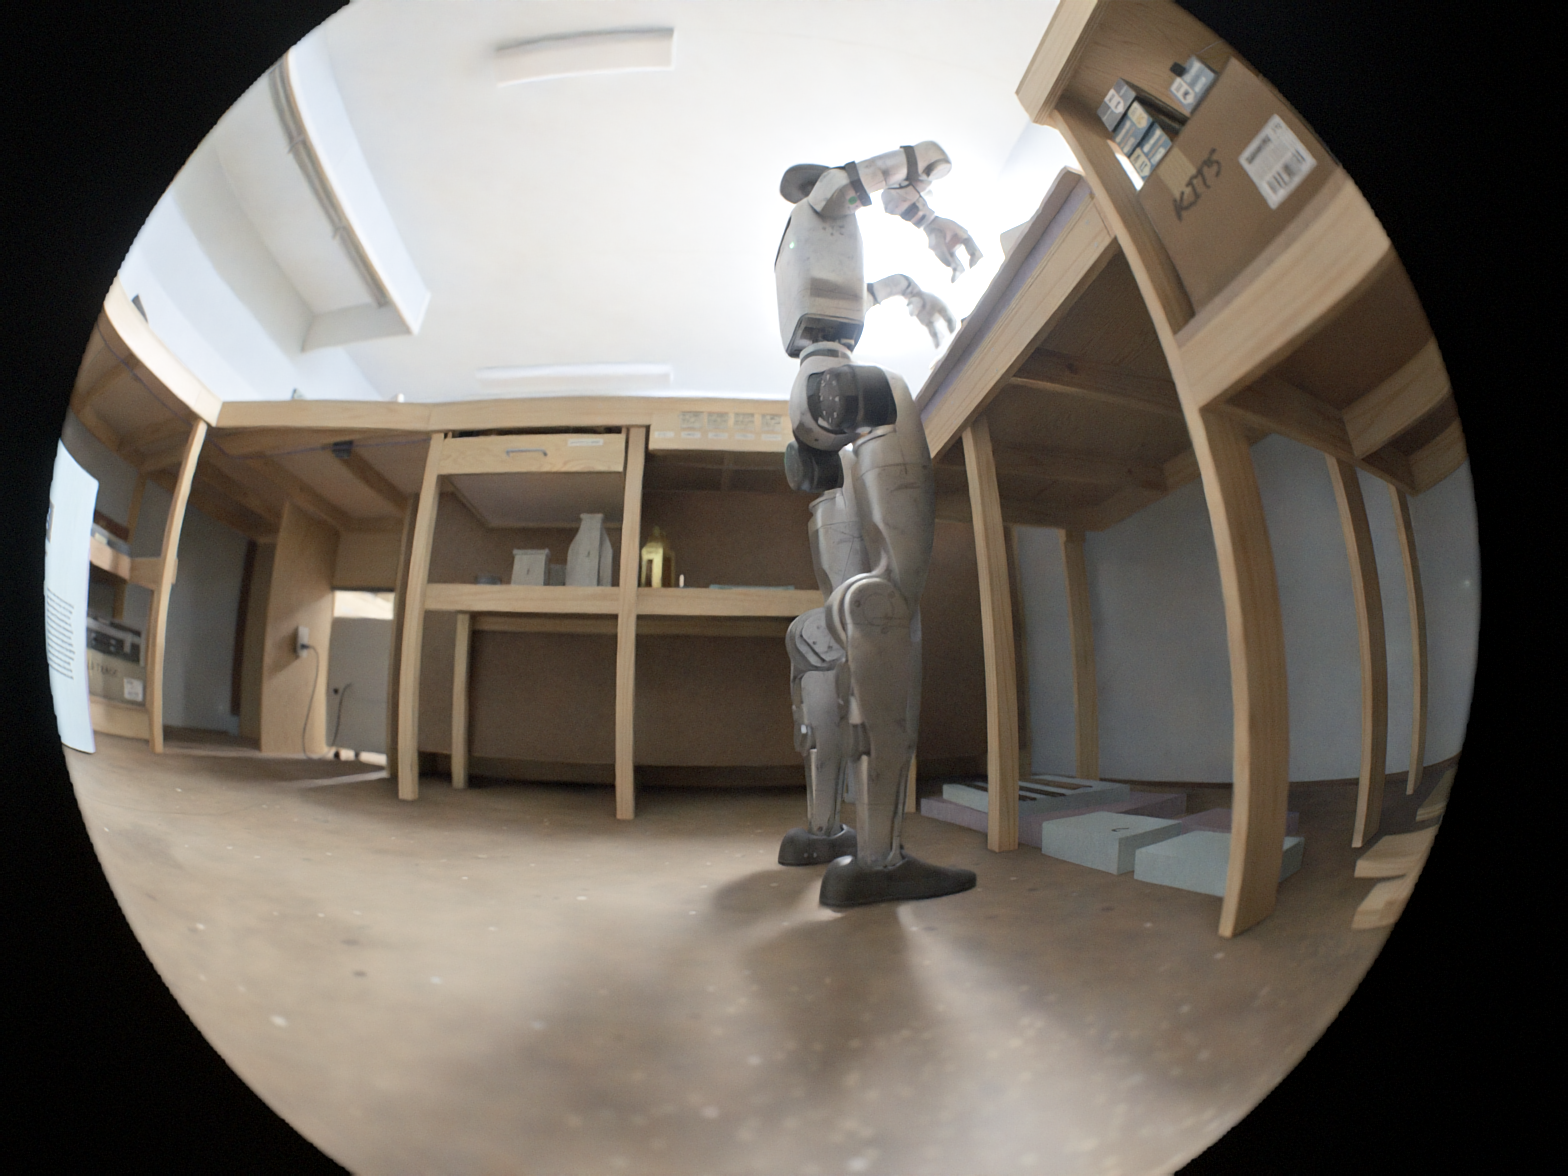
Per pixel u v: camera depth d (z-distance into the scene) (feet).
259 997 0.679
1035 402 3.429
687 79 5.085
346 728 6.169
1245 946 0.970
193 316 4.672
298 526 6.156
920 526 2.461
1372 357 1.093
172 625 5.178
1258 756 1.186
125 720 3.051
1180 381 1.469
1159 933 1.289
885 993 1.274
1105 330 2.617
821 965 1.503
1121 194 1.644
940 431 3.610
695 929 1.839
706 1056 0.970
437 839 2.851
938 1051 0.936
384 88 4.076
